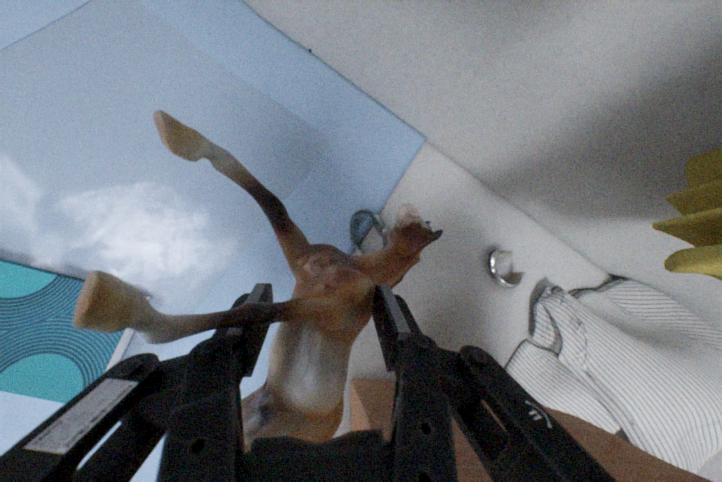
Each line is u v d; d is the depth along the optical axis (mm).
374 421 225
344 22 339
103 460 56
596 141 286
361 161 387
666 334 363
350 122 399
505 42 258
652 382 307
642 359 317
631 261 398
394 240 141
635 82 229
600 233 387
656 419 306
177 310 291
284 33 413
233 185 337
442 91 341
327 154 378
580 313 358
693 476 164
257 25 403
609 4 201
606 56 226
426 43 302
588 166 314
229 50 383
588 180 329
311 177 364
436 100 357
